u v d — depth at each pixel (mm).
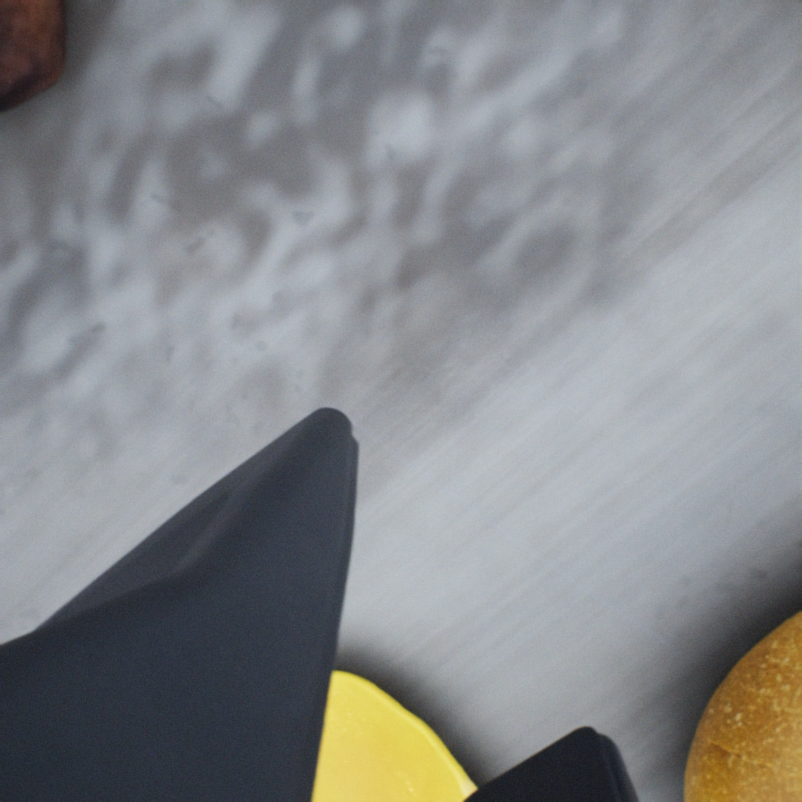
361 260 150
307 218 149
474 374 155
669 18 138
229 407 159
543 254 149
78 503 165
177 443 161
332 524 50
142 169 147
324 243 149
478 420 158
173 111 145
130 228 150
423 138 144
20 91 132
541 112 142
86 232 151
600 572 165
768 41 138
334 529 50
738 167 144
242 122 144
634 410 156
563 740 74
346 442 61
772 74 139
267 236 149
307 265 151
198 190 148
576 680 172
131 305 154
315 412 64
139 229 150
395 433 159
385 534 165
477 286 151
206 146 146
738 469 158
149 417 160
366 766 175
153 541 59
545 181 145
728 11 137
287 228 149
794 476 158
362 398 157
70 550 168
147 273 153
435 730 176
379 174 146
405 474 161
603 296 150
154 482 164
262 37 141
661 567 164
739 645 168
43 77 132
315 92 142
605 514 162
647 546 163
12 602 172
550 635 169
